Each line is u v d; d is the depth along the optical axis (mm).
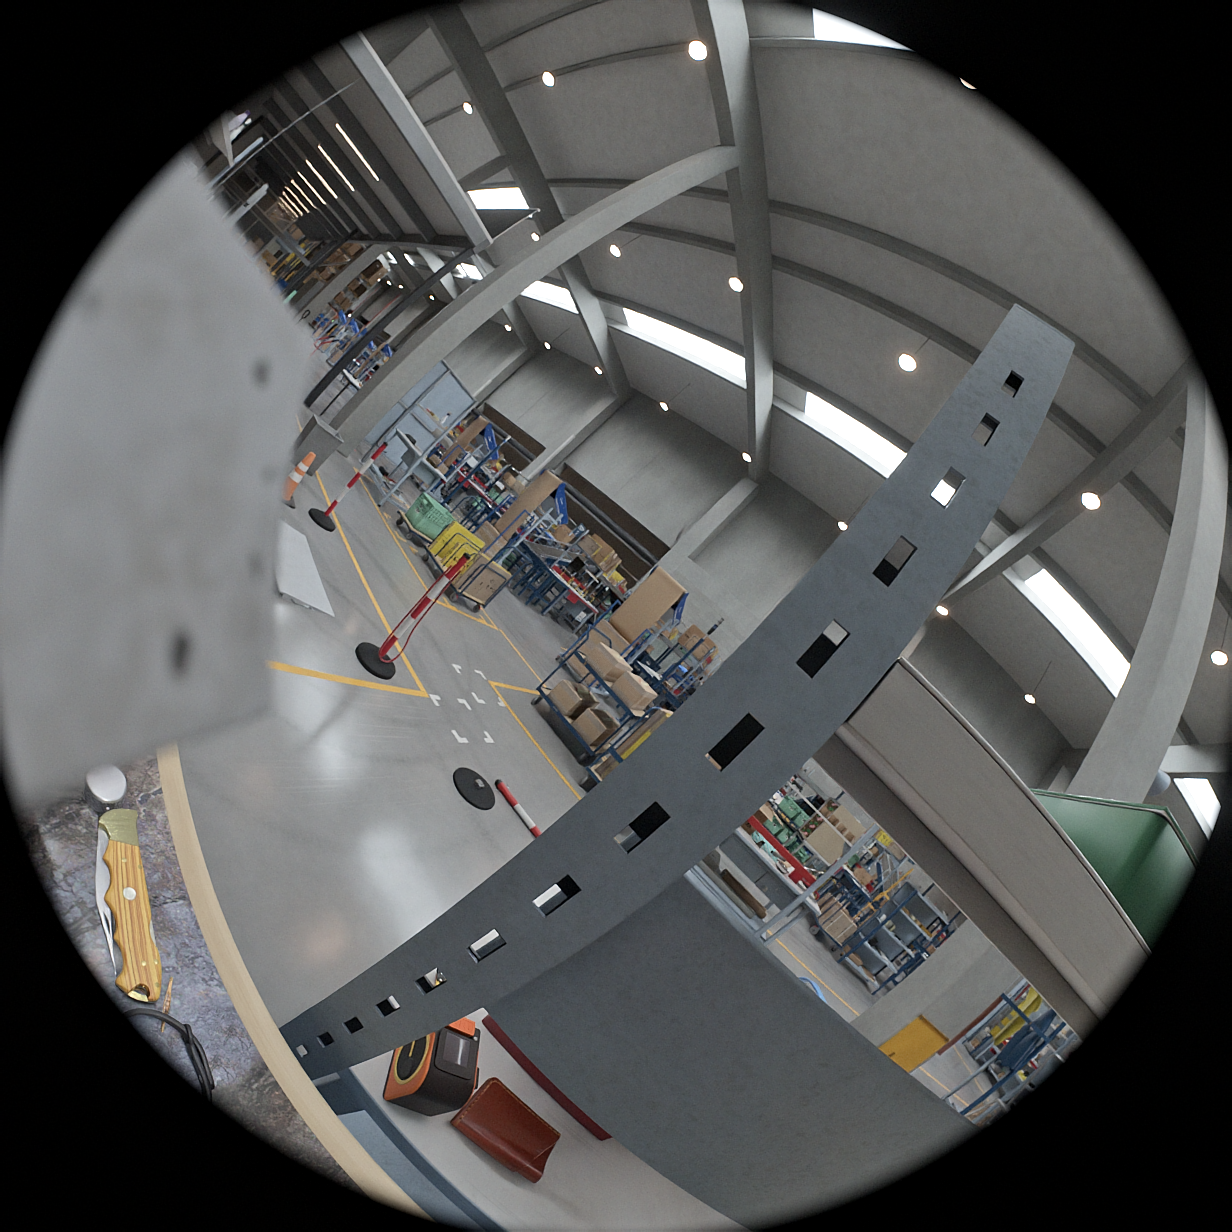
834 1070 131
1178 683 1421
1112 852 103
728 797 145
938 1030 1454
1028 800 106
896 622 143
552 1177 164
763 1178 107
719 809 144
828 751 356
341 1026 154
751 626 15718
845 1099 120
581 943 142
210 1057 80
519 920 152
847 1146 103
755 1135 125
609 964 189
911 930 4186
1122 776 1502
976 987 1480
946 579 140
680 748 155
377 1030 149
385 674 2296
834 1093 124
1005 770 113
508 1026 189
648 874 144
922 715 131
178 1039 74
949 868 284
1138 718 1564
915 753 128
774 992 160
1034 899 92
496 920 154
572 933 144
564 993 189
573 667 6662
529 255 5021
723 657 15717
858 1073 126
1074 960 73
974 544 139
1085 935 75
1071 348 137
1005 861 103
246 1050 100
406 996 152
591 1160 197
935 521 147
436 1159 136
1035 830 101
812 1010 150
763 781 143
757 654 156
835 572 155
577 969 192
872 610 147
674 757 155
